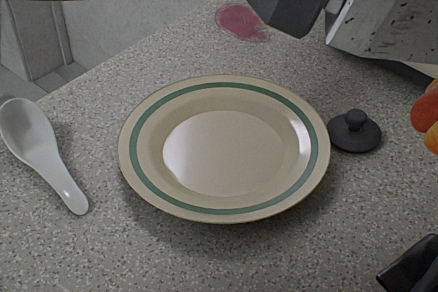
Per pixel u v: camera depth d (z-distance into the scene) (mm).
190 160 607
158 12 1710
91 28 2003
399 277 496
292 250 538
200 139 627
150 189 565
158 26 1744
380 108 664
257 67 716
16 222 563
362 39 212
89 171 605
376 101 672
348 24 209
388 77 700
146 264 530
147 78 704
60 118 658
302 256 534
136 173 578
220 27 772
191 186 583
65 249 542
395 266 500
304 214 565
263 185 583
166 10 1680
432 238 507
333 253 536
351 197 579
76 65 2200
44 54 2116
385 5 203
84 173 603
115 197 582
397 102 670
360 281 517
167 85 663
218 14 791
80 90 690
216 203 556
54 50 2139
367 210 568
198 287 514
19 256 538
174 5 1645
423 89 685
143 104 645
